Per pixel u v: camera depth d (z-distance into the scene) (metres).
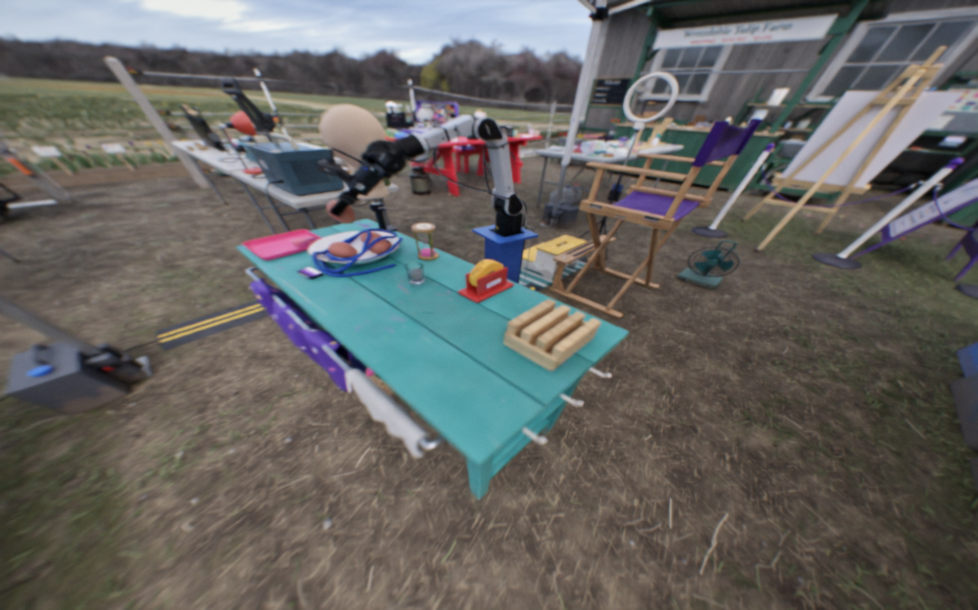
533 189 4.150
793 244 2.712
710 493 0.955
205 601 0.726
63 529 0.837
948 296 2.013
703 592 0.761
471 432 0.437
